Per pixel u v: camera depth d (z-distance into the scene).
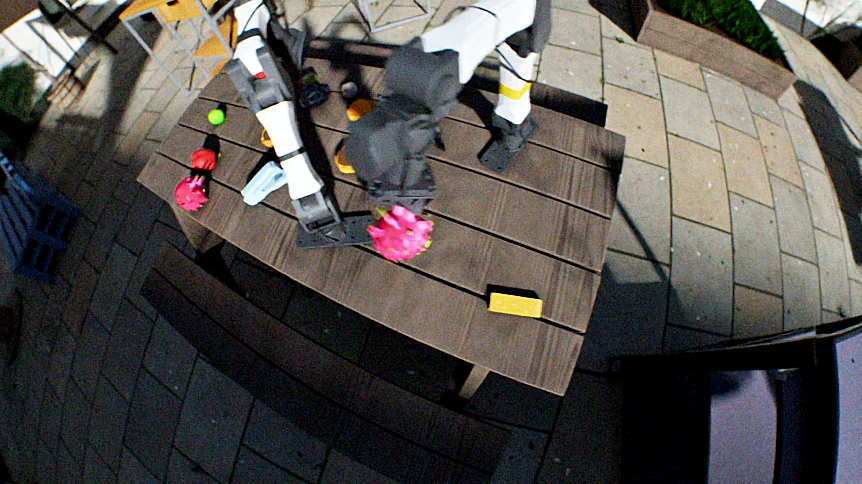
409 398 0.856
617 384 1.182
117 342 1.422
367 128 0.319
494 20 0.348
